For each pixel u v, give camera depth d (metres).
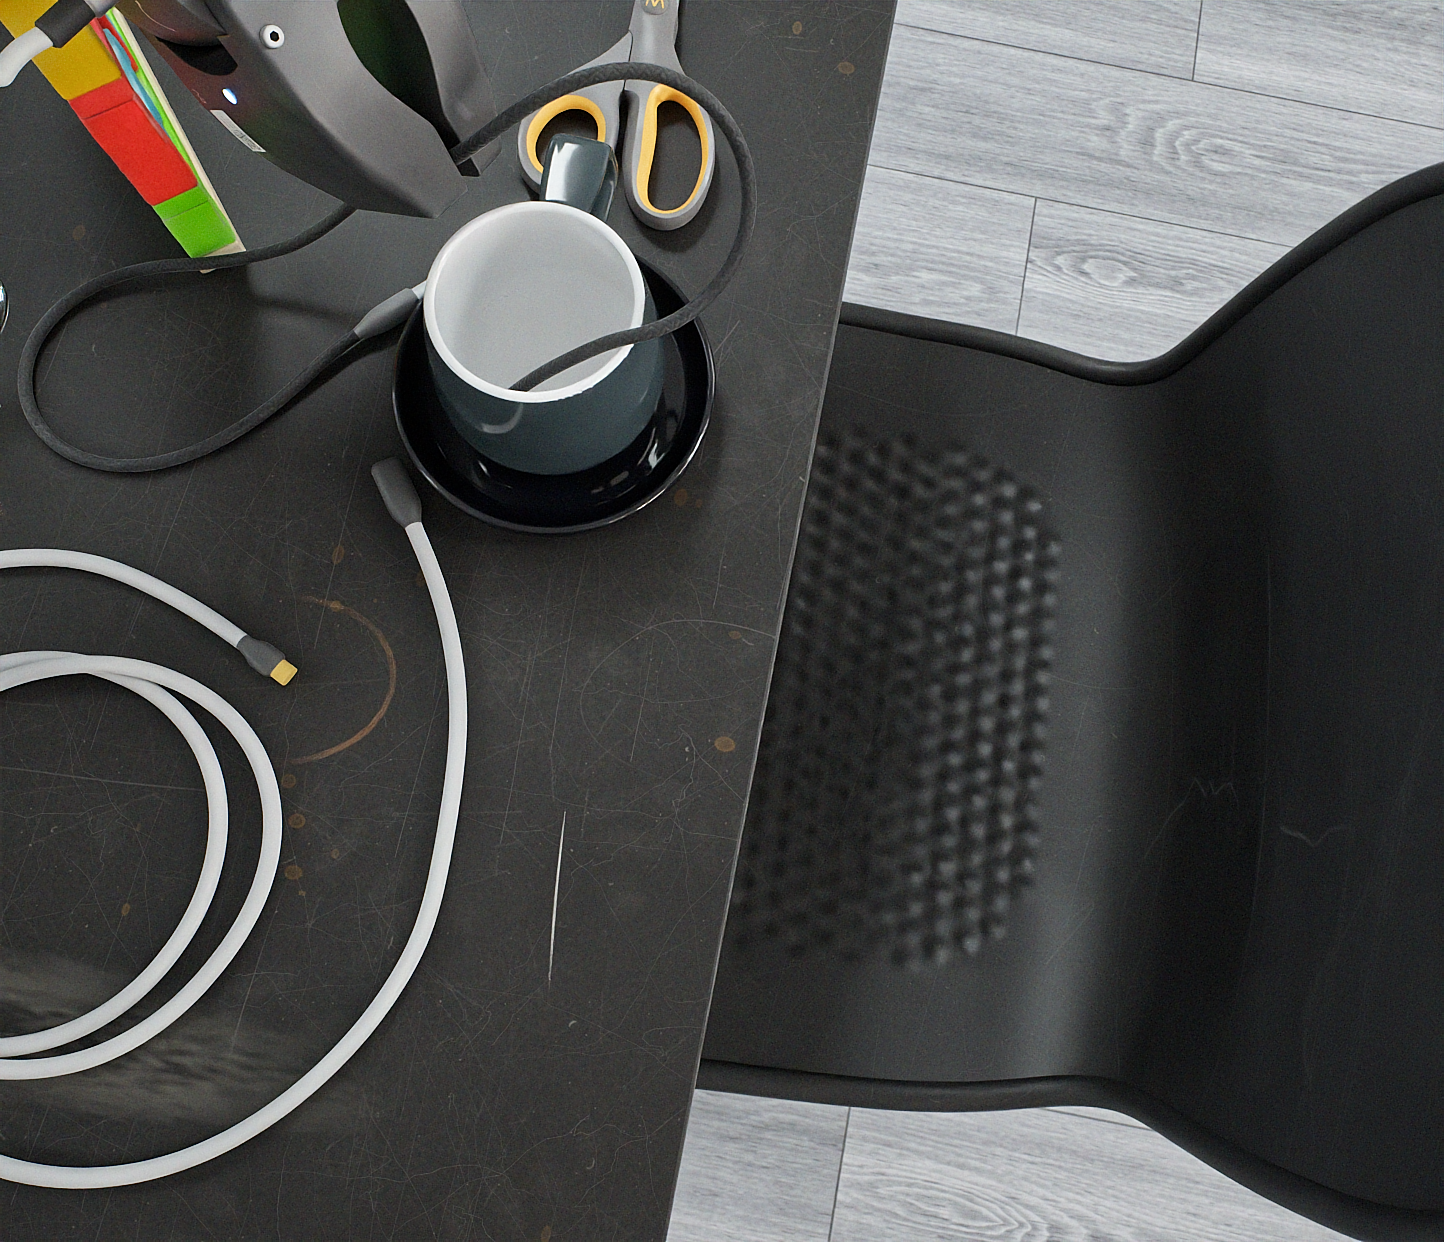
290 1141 0.447
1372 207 0.615
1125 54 1.446
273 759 0.479
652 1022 0.462
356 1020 0.458
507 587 0.500
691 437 0.500
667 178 0.548
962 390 0.805
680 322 0.427
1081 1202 1.143
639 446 0.507
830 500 0.798
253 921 0.460
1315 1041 0.569
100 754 0.477
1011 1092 0.686
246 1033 0.455
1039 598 0.792
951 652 0.783
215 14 0.349
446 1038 0.458
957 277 1.367
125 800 0.473
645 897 0.473
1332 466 0.646
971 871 0.747
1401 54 1.462
